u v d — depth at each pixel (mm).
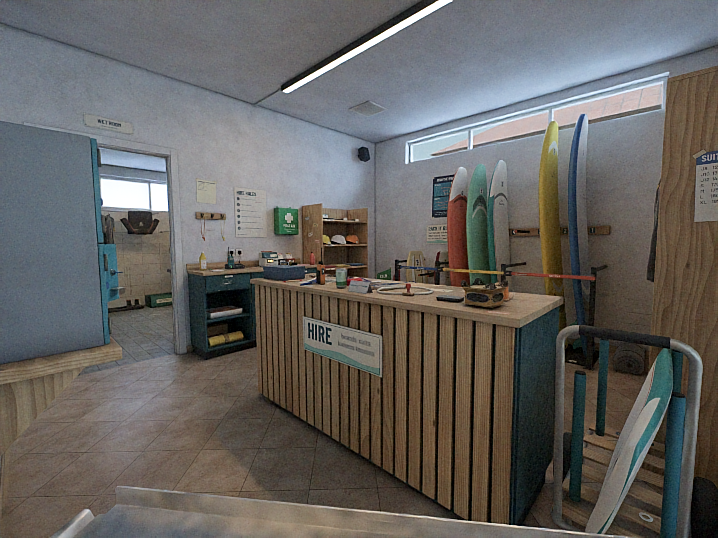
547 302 1441
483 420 1279
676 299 1511
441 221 4809
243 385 2749
